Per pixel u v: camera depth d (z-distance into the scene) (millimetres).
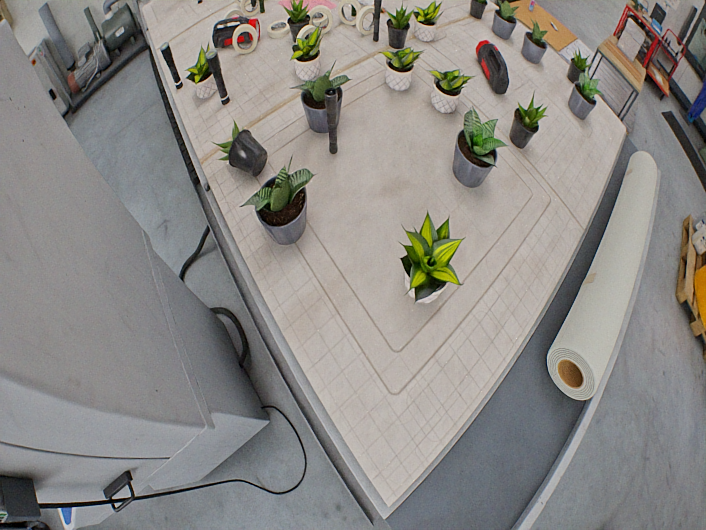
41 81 1911
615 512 1025
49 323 250
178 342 734
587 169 923
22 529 174
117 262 555
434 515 570
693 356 1310
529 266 764
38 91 341
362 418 629
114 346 404
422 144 925
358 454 599
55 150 388
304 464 1275
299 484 1233
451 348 685
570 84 1152
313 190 854
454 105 956
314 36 987
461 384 652
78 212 435
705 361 1259
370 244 789
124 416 349
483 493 581
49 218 319
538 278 750
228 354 1247
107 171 1997
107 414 312
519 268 762
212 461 1098
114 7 2497
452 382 655
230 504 1183
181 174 1928
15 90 250
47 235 302
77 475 325
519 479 585
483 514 561
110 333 408
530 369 690
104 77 2556
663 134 2430
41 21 1722
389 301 730
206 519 1142
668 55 2588
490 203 842
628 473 1102
